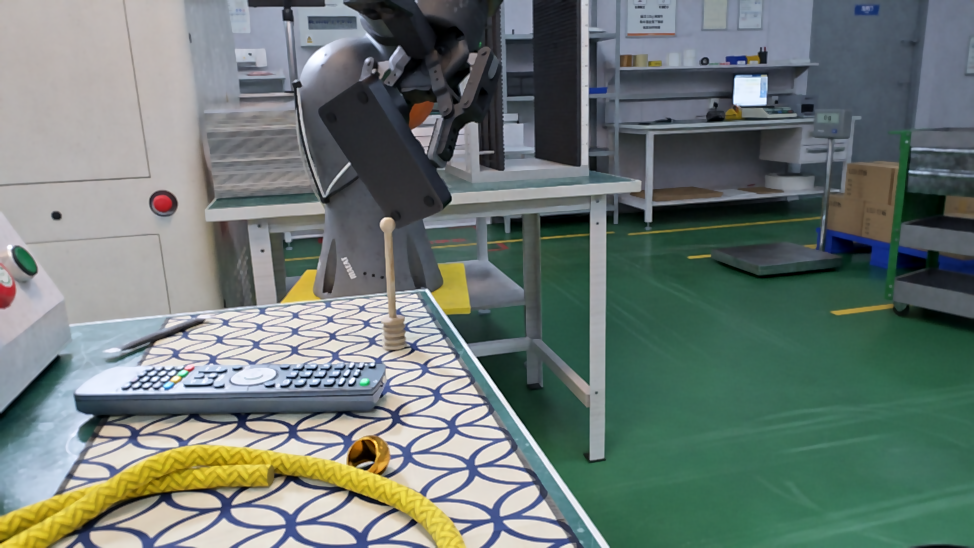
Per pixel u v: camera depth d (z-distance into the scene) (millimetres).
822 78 6116
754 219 5359
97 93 1535
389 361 556
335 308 708
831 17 6004
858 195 3918
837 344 2669
